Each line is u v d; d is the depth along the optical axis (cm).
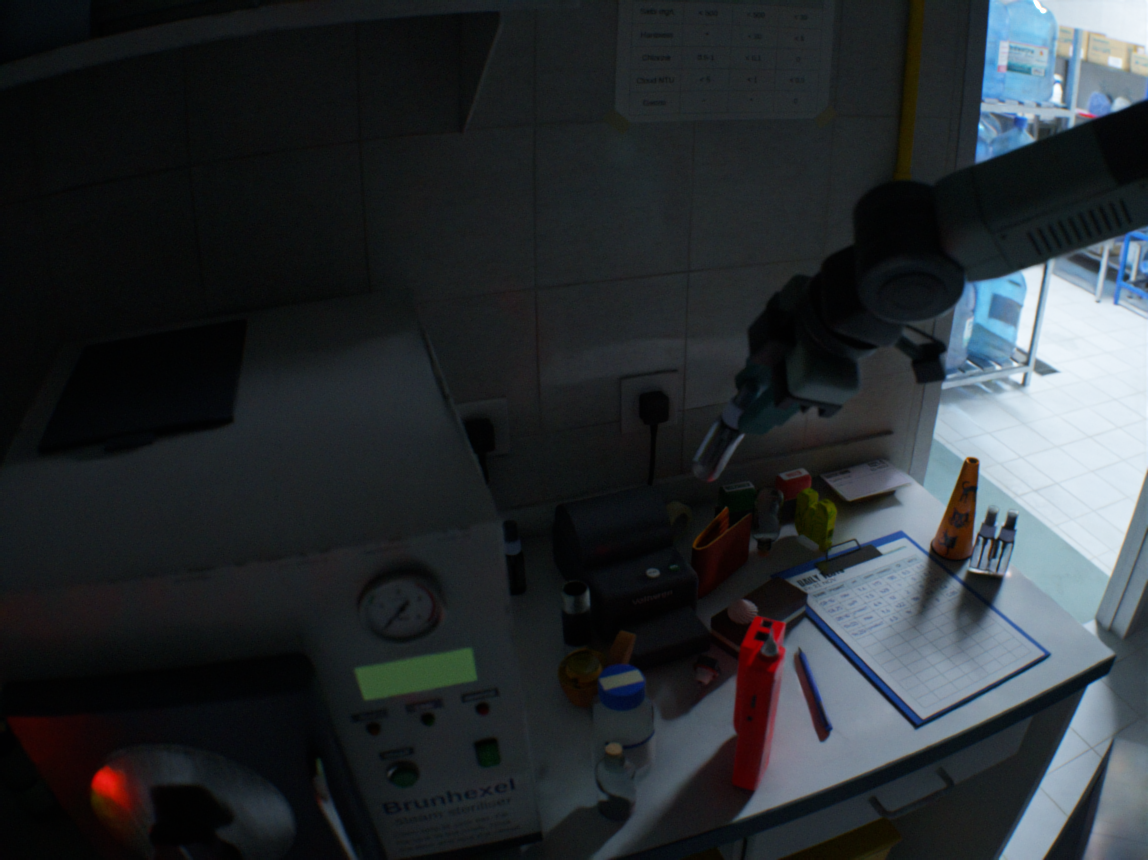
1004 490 299.2
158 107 78.7
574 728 89.4
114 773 46.3
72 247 79.6
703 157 110.0
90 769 45.9
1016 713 93.4
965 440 331.7
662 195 109.9
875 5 110.4
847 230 123.8
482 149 97.8
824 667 99.9
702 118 107.4
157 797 48.1
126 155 79.0
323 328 85.1
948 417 348.7
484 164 98.7
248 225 89.2
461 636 59.7
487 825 69.7
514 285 106.7
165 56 76.6
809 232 121.3
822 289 61.1
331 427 67.0
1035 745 113.1
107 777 46.2
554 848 74.2
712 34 103.1
